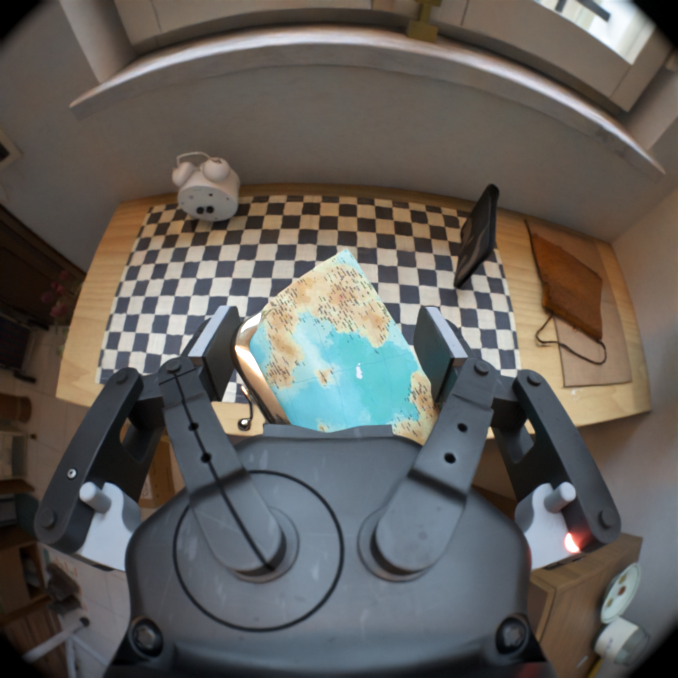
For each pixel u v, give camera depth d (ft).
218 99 0.788
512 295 1.115
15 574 1.445
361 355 0.332
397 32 0.616
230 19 0.598
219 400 0.306
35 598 1.564
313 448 0.185
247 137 0.998
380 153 1.087
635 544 0.687
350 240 1.159
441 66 0.571
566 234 1.256
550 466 0.170
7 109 0.375
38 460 2.951
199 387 0.225
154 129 0.862
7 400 2.661
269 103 0.838
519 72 0.581
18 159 0.675
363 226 1.187
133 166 1.041
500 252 1.187
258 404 0.323
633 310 1.143
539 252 1.174
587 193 1.006
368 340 0.334
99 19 0.324
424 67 0.588
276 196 1.235
